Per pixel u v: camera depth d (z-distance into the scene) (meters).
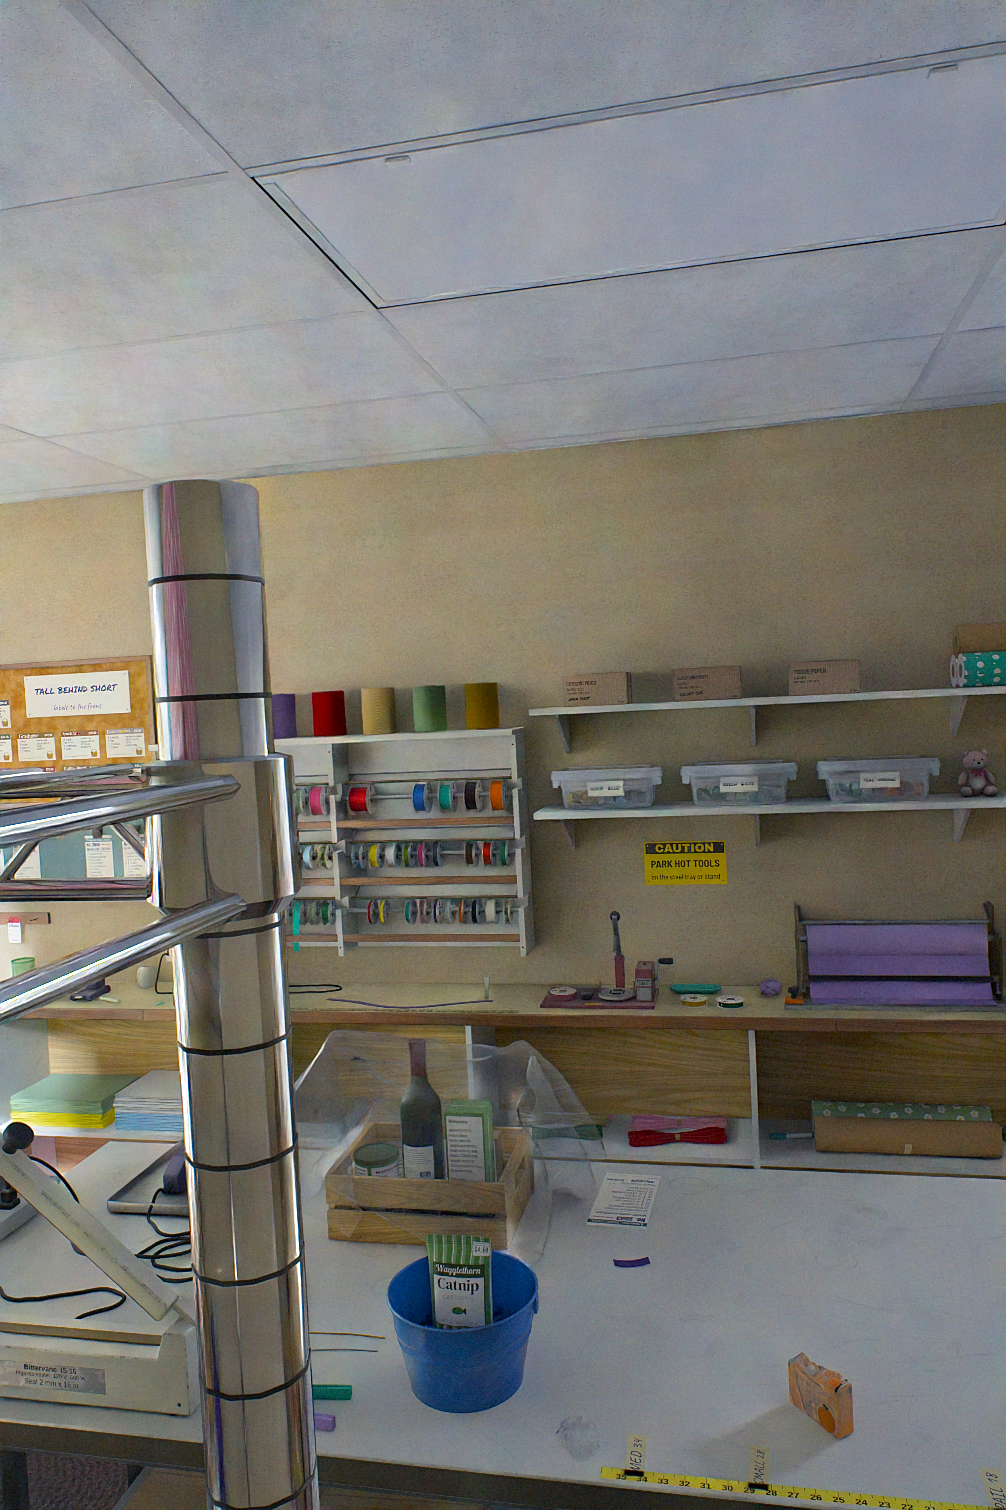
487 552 3.569
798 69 1.428
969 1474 1.292
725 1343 1.575
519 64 1.386
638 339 2.484
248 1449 0.236
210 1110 0.233
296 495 3.701
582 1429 1.405
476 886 3.627
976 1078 3.323
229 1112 0.233
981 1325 1.587
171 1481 2.085
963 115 1.567
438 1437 1.404
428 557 3.613
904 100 1.518
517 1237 1.916
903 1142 3.118
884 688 3.327
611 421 3.215
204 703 0.229
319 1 1.243
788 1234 1.879
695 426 3.337
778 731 3.401
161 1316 1.491
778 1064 3.449
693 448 3.411
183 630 0.228
